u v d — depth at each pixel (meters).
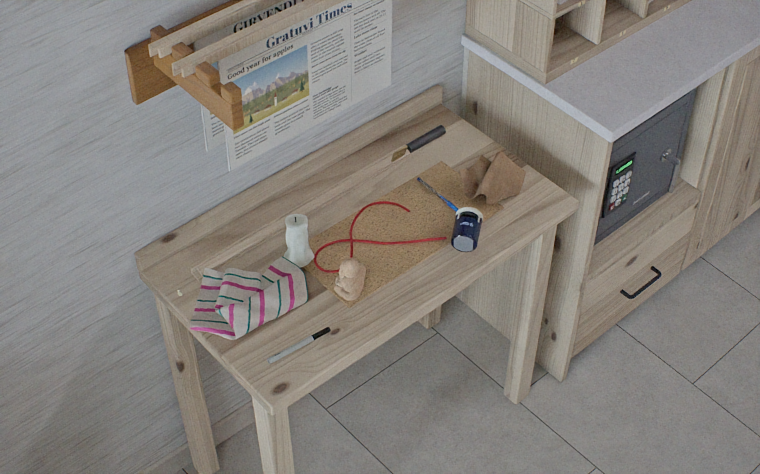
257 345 2.167
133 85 1.996
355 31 2.121
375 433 2.908
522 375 2.882
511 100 2.600
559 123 2.504
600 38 2.529
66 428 2.435
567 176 2.575
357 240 2.350
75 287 2.211
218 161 2.296
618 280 2.886
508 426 2.922
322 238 2.361
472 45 2.596
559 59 2.493
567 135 2.503
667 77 2.503
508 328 3.099
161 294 2.259
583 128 2.448
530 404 2.971
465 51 2.645
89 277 2.223
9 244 2.024
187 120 2.168
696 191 2.952
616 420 2.931
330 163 2.516
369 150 2.561
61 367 2.313
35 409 2.327
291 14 1.969
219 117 1.885
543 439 2.892
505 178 2.464
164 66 1.966
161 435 2.700
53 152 1.977
